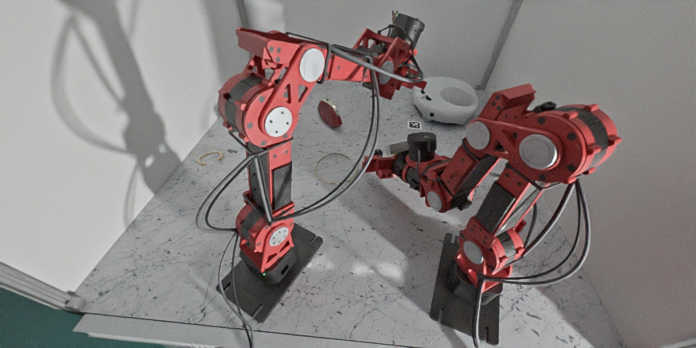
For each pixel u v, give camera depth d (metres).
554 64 0.747
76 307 0.490
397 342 0.480
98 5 0.521
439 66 1.156
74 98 0.492
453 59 1.130
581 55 0.653
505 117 0.394
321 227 0.649
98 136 0.542
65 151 0.485
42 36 0.437
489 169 0.450
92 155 0.534
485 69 1.149
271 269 0.492
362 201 0.713
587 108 0.287
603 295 0.542
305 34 1.106
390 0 0.993
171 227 0.634
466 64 1.140
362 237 0.633
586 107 0.287
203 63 0.857
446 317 0.504
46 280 0.473
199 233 0.625
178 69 0.749
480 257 0.439
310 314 0.508
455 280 0.509
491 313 0.512
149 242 0.603
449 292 0.538
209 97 0.904
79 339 1.062
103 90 0.544
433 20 1.030
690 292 0.402
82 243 0.529
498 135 0.340
